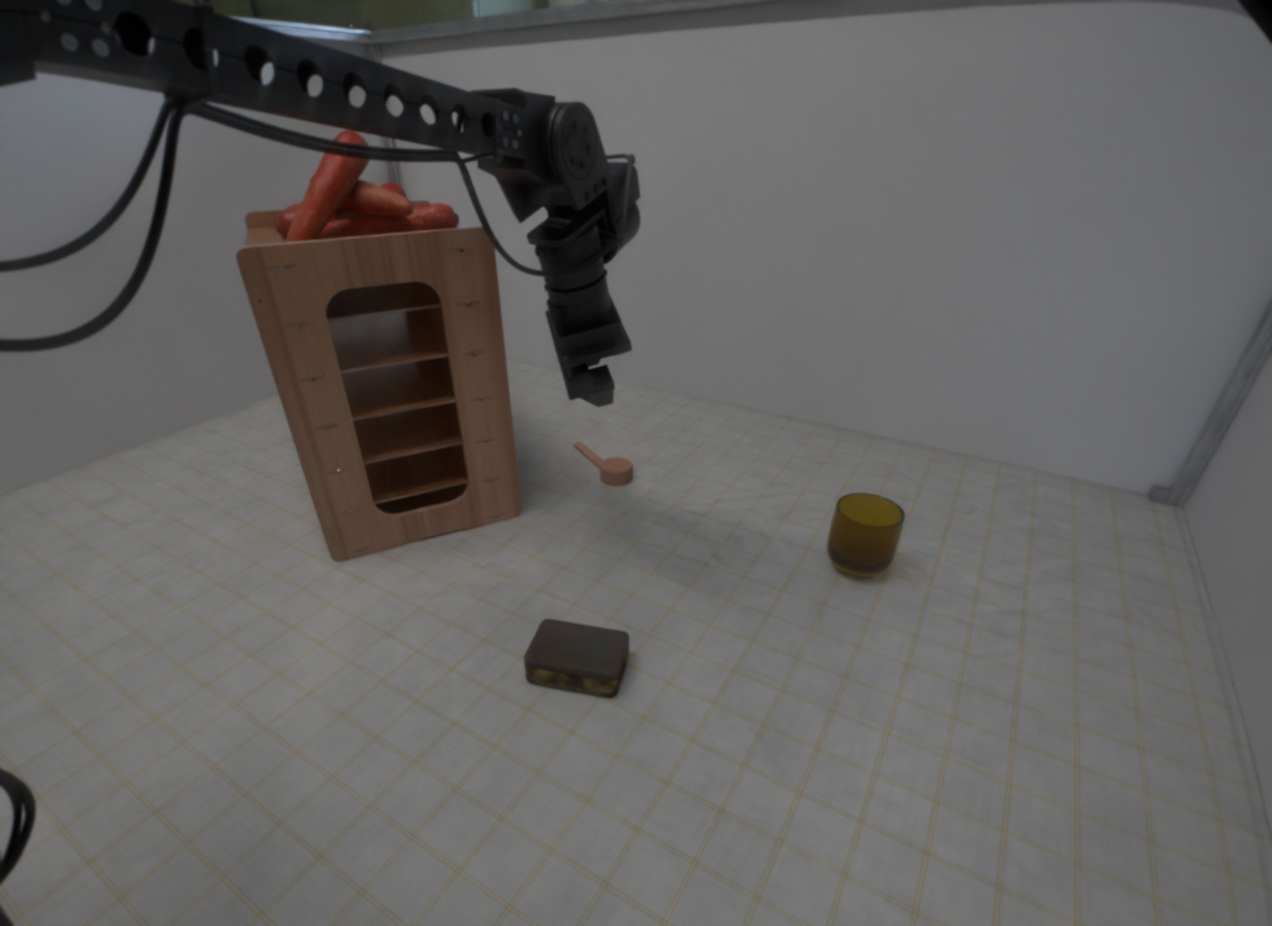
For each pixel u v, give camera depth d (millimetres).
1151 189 750
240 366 1204
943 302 929
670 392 1261
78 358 980
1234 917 421
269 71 1095
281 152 1153
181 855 472
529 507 895
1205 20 653
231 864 466
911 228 905
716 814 497
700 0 896
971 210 857
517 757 544
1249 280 741
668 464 1000
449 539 829
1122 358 845
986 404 963
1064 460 942
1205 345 792
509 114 429
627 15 964
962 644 652
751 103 938
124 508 908
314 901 443
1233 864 453
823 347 1056
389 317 868
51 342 242
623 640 620
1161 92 705
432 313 882
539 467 997
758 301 1078
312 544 823
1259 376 757
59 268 928
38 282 911
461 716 582
